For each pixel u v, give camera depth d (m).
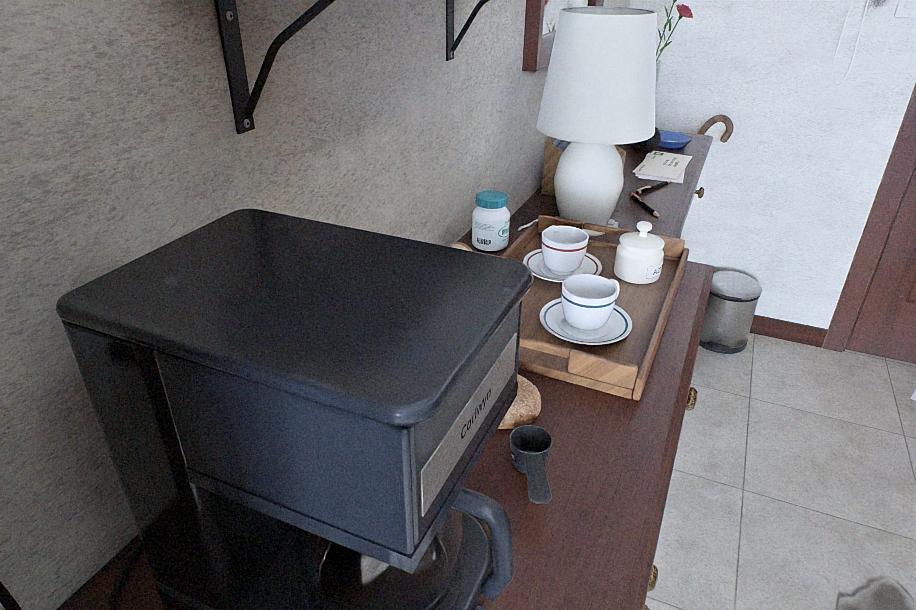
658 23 2.119
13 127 0.403
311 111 0.679
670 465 0.654
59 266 0.452
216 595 0.448
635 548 0.559
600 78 1.101
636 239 0.958
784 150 2.137
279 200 0.662
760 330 2.446
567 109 1.144
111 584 0.524
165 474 0.393
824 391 2.149
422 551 0.339
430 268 0.396
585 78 1.109
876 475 1.810
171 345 0.324
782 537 1.619
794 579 1.512
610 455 0.660
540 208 1.431
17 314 0.431
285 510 0.354
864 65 1.938
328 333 0.330
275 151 0.640
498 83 1.168
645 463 0.650
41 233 0.435
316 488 0.331
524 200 1.480
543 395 0.746
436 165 0.997
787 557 1.566
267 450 0.334
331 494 0.328
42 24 0.406
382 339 0.325
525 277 0.388
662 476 0.637
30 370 0.449
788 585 1.498
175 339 0.325
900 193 2.040
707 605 1.451
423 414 0.281
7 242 0.415
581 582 0.529
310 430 0.310
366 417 0.287
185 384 0.338
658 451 0.665
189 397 0.342
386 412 0.280
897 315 2.229
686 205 1.464
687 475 1.806
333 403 0.290
